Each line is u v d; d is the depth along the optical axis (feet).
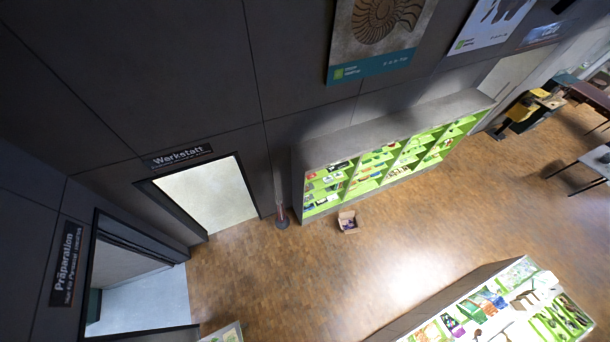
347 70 6.898
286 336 10.158
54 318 4.321
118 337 5.598
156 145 6.224
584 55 15.014
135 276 10.908
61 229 5.124
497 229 13.502
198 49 4.777
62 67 4.060
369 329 10.386
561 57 13.597
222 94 5.854
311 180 9.402
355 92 8.042
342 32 5.793
